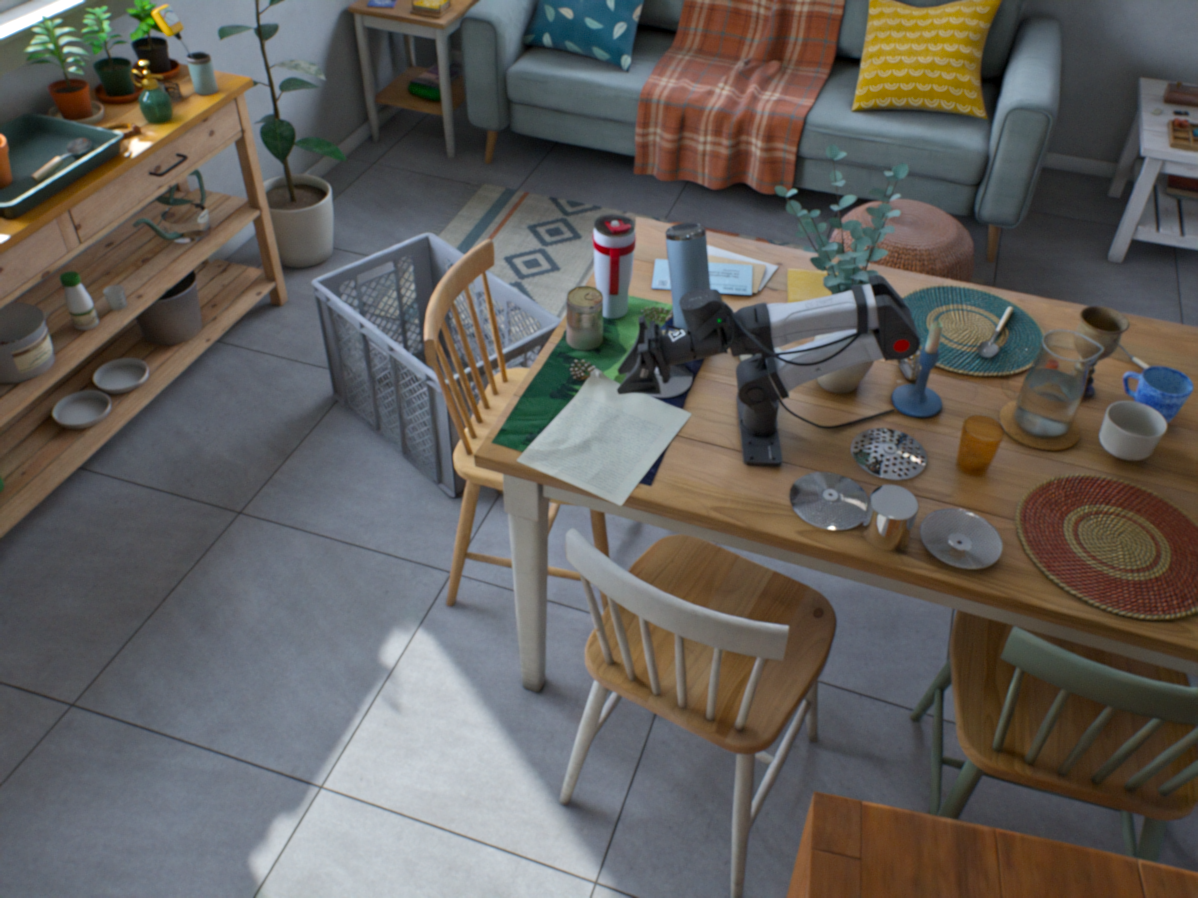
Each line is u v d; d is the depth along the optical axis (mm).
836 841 1244
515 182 4206
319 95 4057
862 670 2504
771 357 1905
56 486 2746
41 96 2851
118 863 2113
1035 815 2251
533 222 3973
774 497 1872
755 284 2370
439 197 4094
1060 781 1814
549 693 2424
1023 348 2223
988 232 3833
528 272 3717
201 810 2195
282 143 3344
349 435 3054
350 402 3140
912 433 2016
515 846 2155
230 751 2294
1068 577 1752
